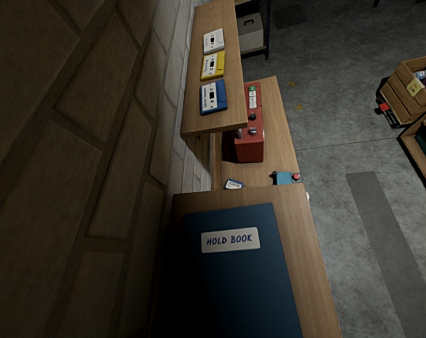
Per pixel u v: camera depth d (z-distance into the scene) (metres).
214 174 0.660
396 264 1.176
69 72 0.163
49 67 0.145
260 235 0.246
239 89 0.411
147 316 0.233
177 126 0.398
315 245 0.238
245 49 2.334
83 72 0.175
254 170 0.767
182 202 0.318
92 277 0.162
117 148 0.208
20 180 0.119
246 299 0.218
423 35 1.944
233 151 0.838
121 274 0.197
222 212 0.275
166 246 0.296
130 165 0.227
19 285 0.113
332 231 1.352
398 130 1.560
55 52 0.151
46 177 0.134
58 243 0.137
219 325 0.213
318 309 0.209
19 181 0.119
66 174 0.149
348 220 1.357
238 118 0.373
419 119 1.276
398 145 1.504
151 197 0.269
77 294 0.148
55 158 0.142
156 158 0.291
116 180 0.201
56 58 0.151
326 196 1.472
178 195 0.327
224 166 0.815
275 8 2.965
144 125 0.268
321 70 2.098
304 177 1.589
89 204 0.168
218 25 0.569
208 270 0.243
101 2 0.208
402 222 1.267
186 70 0.507
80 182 0.161
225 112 0.390
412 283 1.118
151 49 0.316
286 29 2.630
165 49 0.377
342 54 2.125
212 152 0.708
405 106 1.393
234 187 0.734
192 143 0.492
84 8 0.183
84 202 0.162
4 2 0.121
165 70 0.370
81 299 0.150
